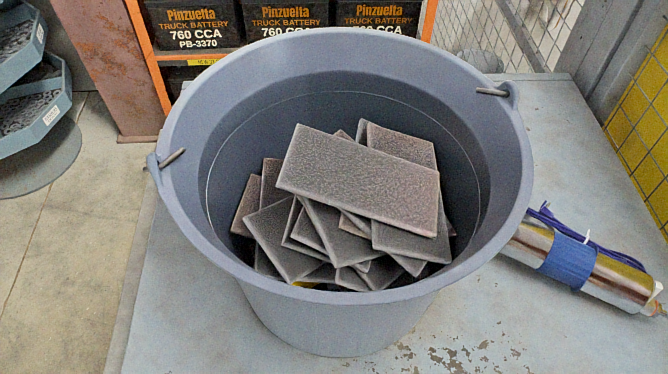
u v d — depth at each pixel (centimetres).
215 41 184.1
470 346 51.2
